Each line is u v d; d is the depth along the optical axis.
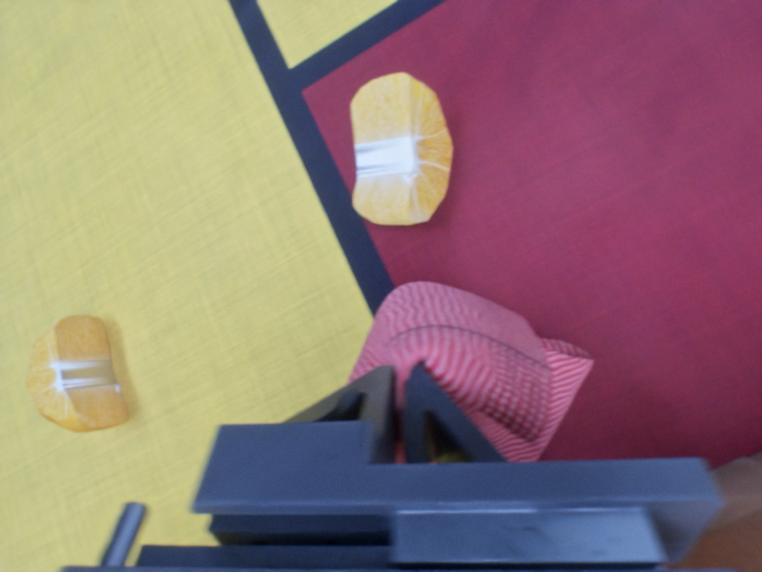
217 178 0.319
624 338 0.241
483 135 0.274
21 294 0.353
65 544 0.314
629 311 0.242
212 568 0.072
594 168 0.255
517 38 0.276
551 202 0.259
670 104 0.249
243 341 0.298
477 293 0.263
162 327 0.315
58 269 0.346
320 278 0.289
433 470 0.081
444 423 0.117
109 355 0.321
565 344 0.246
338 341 0.281
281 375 0.288
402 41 0.295
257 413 0.289
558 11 0.271
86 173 0.351
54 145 0.363
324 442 0.087
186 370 0.306
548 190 0.260
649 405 0.234
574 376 0.224
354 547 0.080
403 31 0.296
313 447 0.086
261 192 0.308
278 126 0.311
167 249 0.322
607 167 0.253
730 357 0.227
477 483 0.078
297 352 0.287
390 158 0.250
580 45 0.265
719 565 0.155
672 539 0.081
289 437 0.089
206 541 0.287
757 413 0.221
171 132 0.334
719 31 0.247
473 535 0.074
